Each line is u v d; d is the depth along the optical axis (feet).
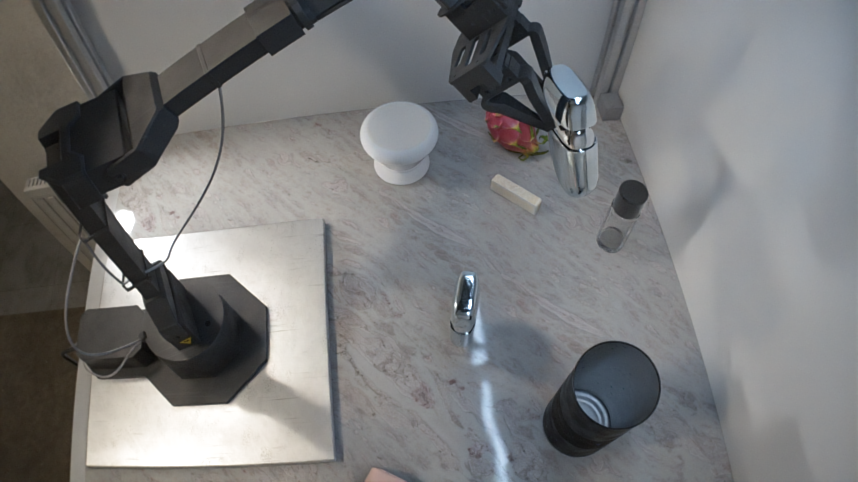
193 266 2.878
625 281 2.858
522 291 2.844
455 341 2.562
